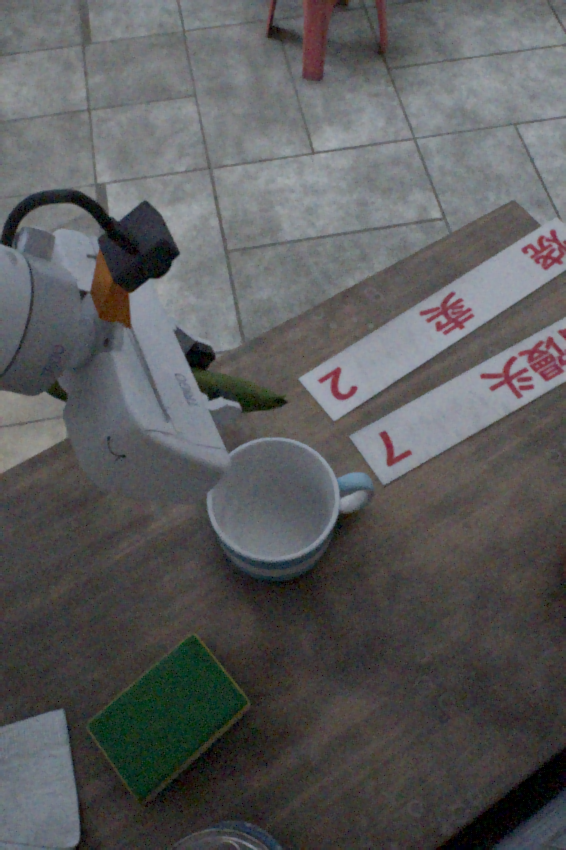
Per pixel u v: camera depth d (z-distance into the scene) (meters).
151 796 0.496
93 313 0.418
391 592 0.578
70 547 0.600
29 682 0.551
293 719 0.536
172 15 2.204
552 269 0.725
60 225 1.821
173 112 2.004
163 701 0.515
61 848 0.487
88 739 0.532
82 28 2.183
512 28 2.151
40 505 0.617
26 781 0.517
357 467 0.629
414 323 0.697
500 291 0.713
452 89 2.031
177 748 0.500
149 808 0.510
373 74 2.065
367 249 1.768
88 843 0.501
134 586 0.584
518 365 0.673
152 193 1.865
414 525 0.604
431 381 0.668
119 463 0.373
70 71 2.091
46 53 2.130
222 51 2.122
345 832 0.502
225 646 0.561
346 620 0.569
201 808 0.510
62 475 0.630
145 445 0.366
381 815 0.506
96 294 0.398
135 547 0.599
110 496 0.620
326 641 0.561
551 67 2.068
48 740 0.529
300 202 1.843
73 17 2.207
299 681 0.548
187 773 0.520
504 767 0.519
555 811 0.488
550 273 0.723
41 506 0.617
